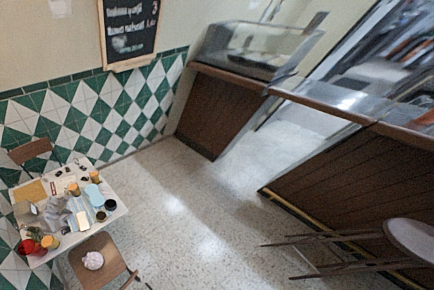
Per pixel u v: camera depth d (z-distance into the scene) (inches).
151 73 55.23
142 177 79.14
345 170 46.51
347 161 45.27
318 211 56.67
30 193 39.77
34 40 33.13
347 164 45.55
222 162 83.54
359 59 134.06
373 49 134.68
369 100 38.34
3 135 43.85
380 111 35.37
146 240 60.32
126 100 58.09
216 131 73.17
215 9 50.33
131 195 72.89
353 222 50.53
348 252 51.01
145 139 84.68
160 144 94.01
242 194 71.24
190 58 59.79
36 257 30.56
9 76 35.25
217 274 52.79
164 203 69.77
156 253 57.39
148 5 39.17
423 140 30.06
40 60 36.10
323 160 49.20
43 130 49.18
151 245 59.14
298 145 89.54
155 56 50.30
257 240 58.98
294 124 101.57
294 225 61.92
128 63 47.17
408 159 37.34
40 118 45.91
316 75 75.22
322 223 57.21
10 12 28.71
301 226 61.60
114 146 74.64
